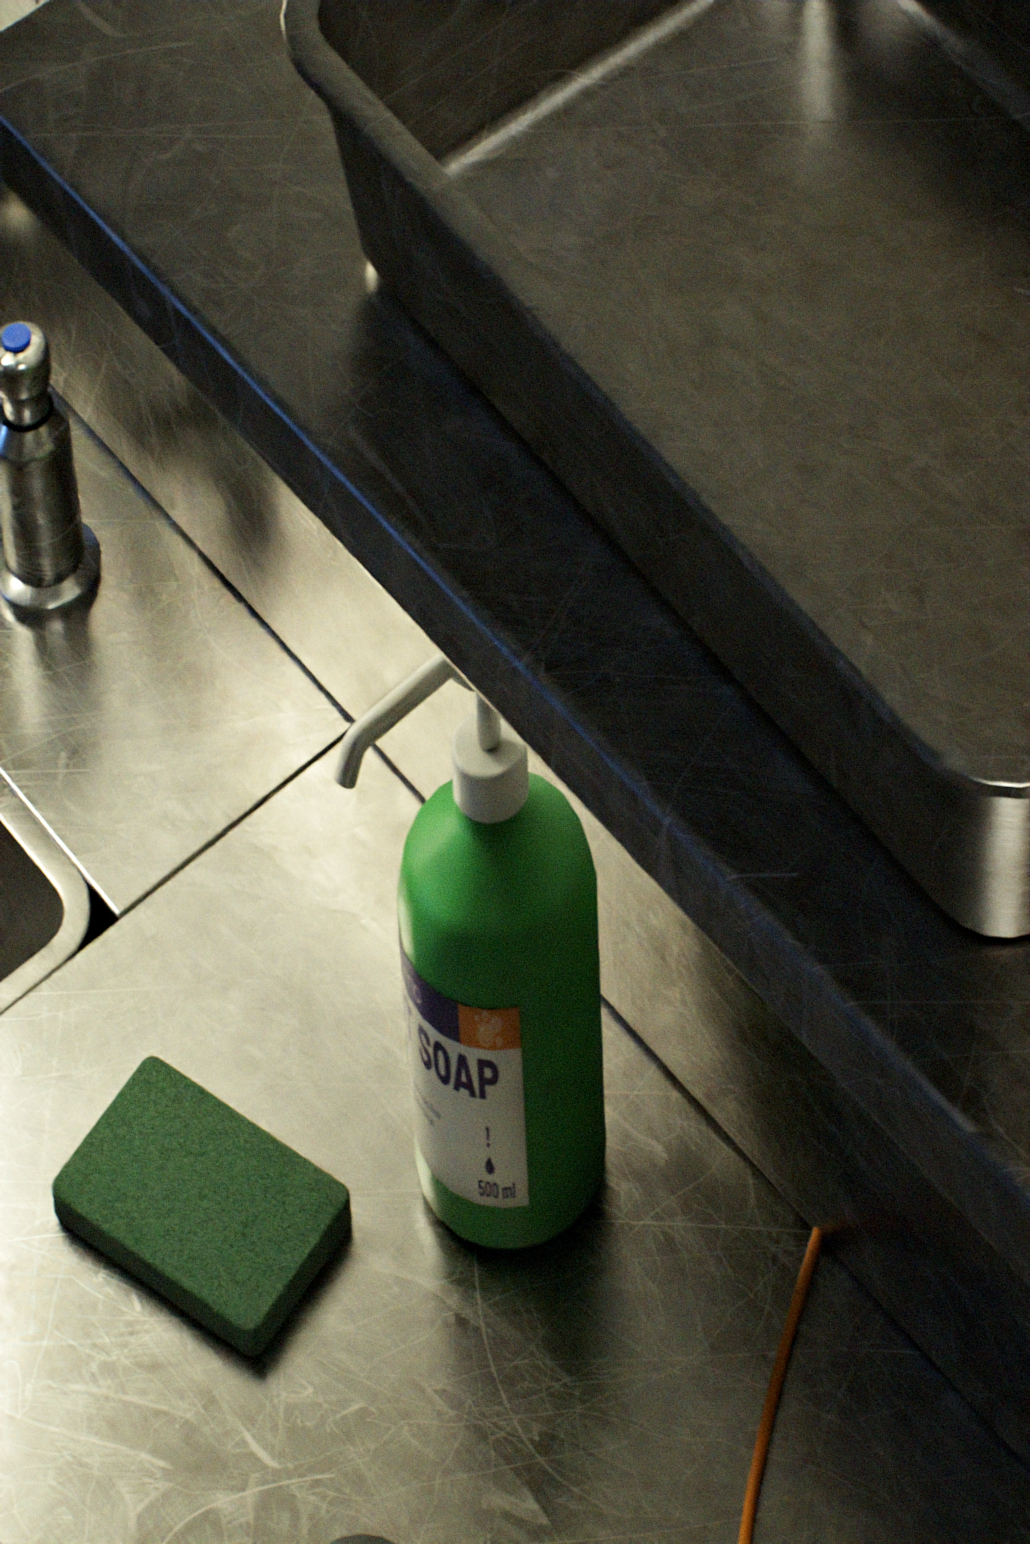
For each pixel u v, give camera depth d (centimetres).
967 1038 97.7
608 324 112.2
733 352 111.3
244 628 185.2
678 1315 162.4
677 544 103.4
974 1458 157.9
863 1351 161.0
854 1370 160.5
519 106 117.0
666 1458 158.6
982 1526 156.1
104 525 189.4
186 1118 167.4
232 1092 169.9
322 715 181.9
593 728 104.1
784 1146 163.4
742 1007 161.7
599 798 104.8
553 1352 161.7
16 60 120.4
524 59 116.6
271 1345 162.5
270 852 177.4
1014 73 116.6
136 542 188.7
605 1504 157.5
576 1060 159.7
